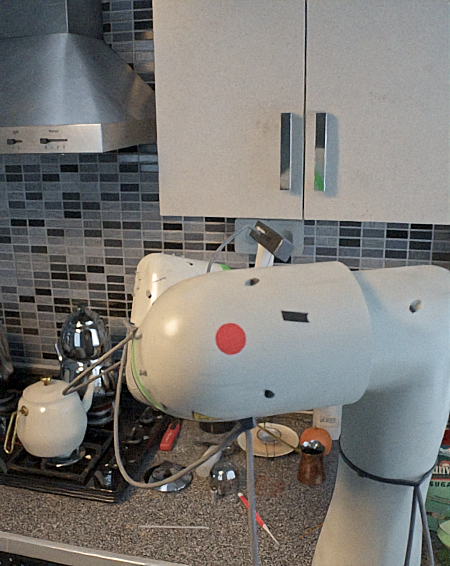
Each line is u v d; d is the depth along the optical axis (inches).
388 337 18.78
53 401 49.29
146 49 56.64
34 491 50.36
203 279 18.61
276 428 59.11
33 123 41.55
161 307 18.16
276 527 45.77
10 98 44.30
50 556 44.03
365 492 22.36
